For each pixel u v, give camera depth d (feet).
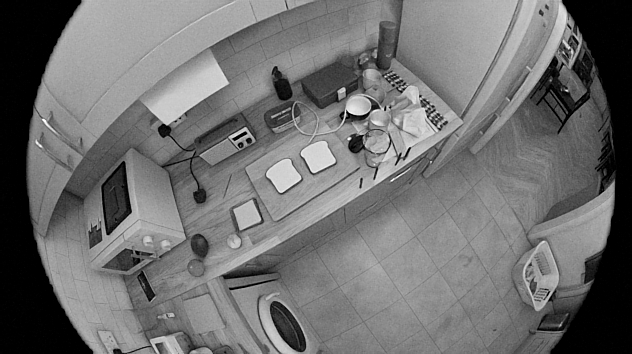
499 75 2.012
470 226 4.885
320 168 2.601
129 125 2.129
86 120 0.908
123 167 2.009
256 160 2.788
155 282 2.318
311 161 2.648
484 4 1.518
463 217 5.008
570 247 2.620
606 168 3.838
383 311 4.405
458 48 2.375
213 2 0.980
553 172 4.923
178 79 1.490
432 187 5.434
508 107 3.597
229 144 2.706
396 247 4.982
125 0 0.571
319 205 2.552
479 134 4.988
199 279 2.319
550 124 5.628
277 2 1.194
